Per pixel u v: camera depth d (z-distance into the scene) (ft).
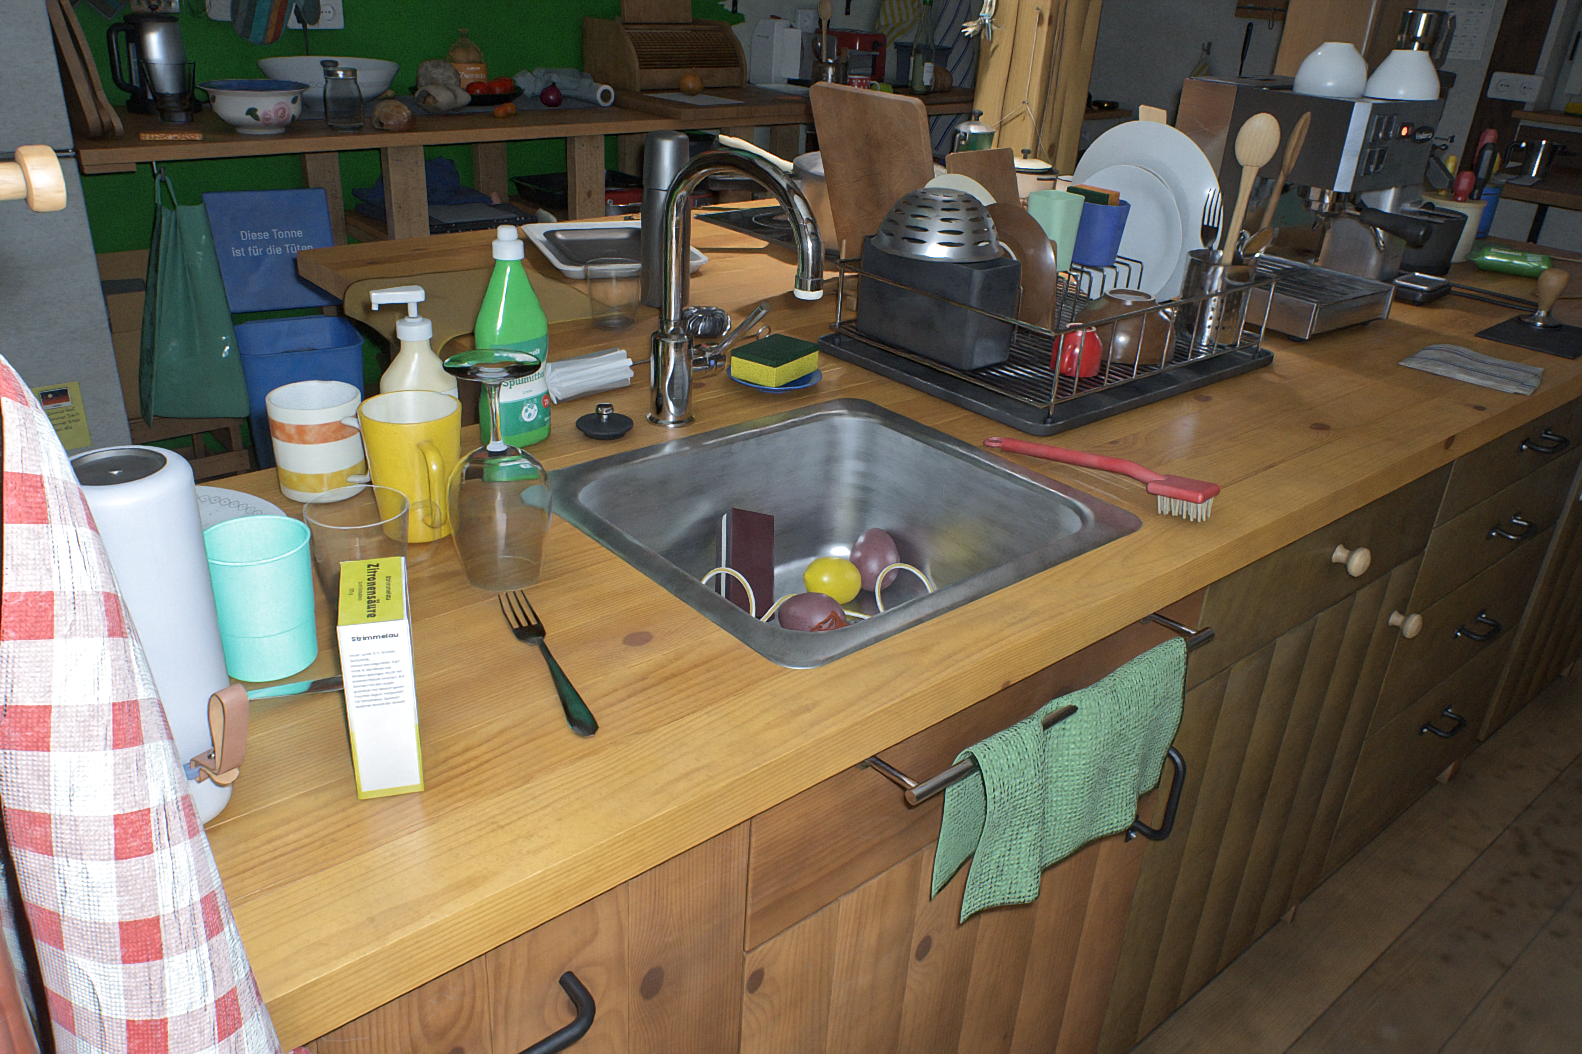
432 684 2.804
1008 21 8.819
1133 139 5.575
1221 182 5.877
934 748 3.228
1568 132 12.491
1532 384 5.340
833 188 6.190
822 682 2.901
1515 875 6.826
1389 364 5.557
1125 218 5.338
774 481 4.475
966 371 5.085
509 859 2.291
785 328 5.556
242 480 3.755
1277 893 5.805
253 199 10.028
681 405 4.340
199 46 9.876
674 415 4.346
